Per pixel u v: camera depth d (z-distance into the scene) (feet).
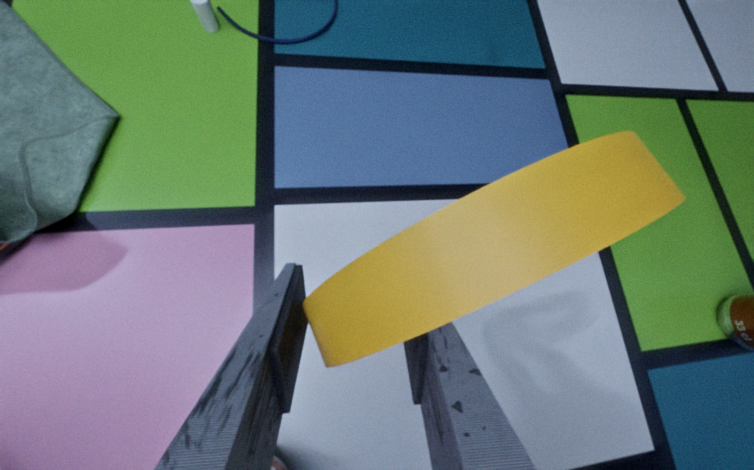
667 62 1.682
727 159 1.549
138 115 1.096
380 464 0.924
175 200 1.036
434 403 0.202
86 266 0.937
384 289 0.183
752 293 1.341
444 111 1.332
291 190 1.115
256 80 1.217
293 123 1.192
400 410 0.974
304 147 1.172
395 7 1.453
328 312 0.218
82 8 1.176
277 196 1.100
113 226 0.981
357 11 1.406
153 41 1.188
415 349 0.233
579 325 1.160
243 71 1.218
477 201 0.169
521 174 0.170
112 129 1.067
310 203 1.114
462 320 1.089
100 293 0.924
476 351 1.067
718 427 1.141
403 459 0.938
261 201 1.085
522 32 1.553
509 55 1.493
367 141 1.225
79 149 1.002
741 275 1.358
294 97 1.225
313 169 1.153
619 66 1.606
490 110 1.377
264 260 1.031
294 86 1.239
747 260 1.388
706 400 1.163
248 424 0.171
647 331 1.202
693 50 1.752
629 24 1.719
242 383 0.180
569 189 0.168
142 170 1.045
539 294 1.167
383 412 0.964
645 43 1.696
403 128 1.272
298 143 1.172
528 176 0.169
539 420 1.038
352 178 1.170
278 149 1.151
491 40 1.500
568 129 1.424
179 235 1.008
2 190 0.869
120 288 0.937
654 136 1.507
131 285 0.944
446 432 0.173
